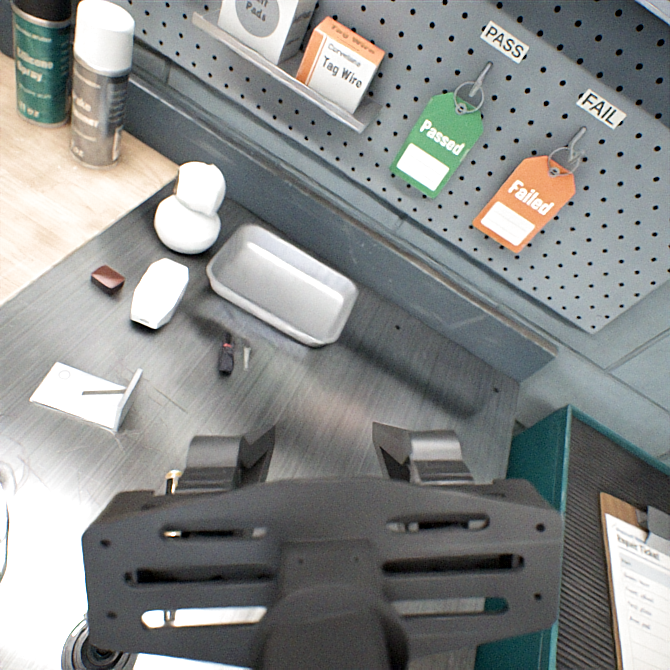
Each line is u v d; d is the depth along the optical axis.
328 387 0.699
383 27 0.584
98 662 0.415
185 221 0.687
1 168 0.680
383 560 0.163
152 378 0.601
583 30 0.522
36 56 0.670
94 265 0.655
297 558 0.151
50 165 0.717
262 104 0.697
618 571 0.654
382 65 0.611
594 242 0.658
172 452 0.561
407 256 0.789
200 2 0.639
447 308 0.817
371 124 0.662
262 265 0.774
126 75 0.660
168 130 0.786
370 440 0.678
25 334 0.568
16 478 0.487
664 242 0.628
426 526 0.191
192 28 0.664
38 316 0.586
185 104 0.770
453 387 0.798
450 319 0.829
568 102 0.567
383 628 0.129
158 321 0.619
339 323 0.735
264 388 0.656
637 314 0.730
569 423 0.771
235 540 0.160
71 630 0.438
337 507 0.160
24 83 0.700
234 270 0.745
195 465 0.196
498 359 0.847
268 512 0.159
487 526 0.164
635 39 0.512
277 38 0.566
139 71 0.761
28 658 0.418
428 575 0.166
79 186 0.717
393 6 0.568
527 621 0.170
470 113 0.578
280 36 0.564
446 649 0.170
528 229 0.640
